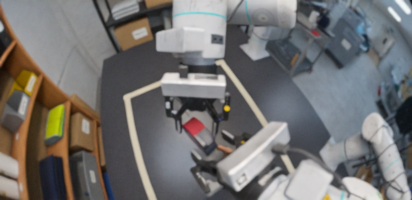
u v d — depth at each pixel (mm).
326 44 1312
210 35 192
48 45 654
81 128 786
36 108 477
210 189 169
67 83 883
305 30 1088
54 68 765
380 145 160
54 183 329
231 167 111
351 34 1402
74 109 796
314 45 2434
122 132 641
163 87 186
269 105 724
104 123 664
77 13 921
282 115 690
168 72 849
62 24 829
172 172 551
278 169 141
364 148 279
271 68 876
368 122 257
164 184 521
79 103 844
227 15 242
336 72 1993
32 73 346
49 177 334
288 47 1912
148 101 739
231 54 939
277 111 703
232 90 775
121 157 573
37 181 281
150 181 524
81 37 1189
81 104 868
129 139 624
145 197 482
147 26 1226
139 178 527
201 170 219
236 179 105
